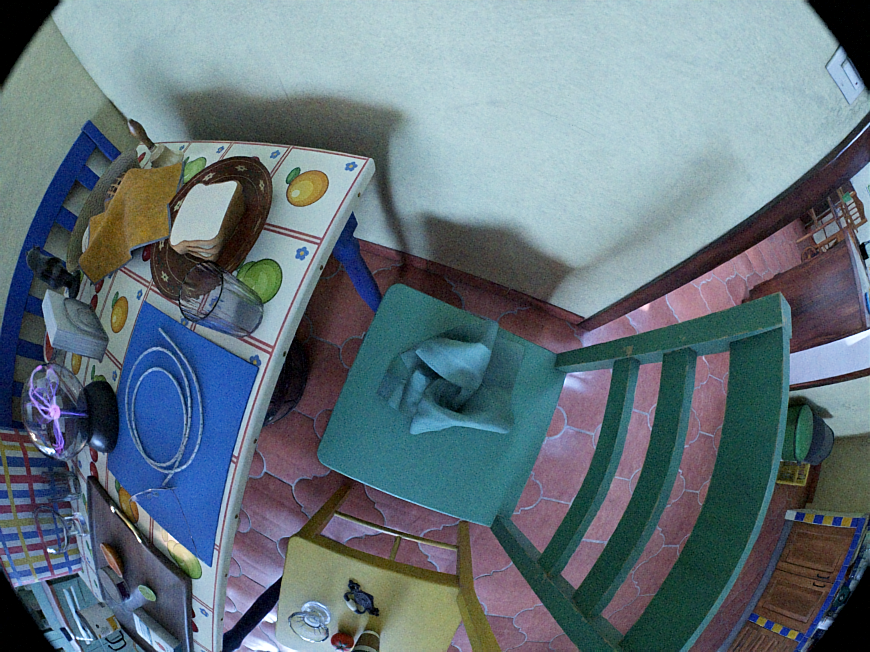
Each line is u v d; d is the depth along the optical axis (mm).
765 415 152
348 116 520
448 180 640
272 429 1027
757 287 1031
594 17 200
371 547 937
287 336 354
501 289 1081
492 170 561
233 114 553
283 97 486
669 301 1157
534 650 803
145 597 215
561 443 1029
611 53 239
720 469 187
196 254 346
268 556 905
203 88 453
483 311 1134
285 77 429
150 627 183
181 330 340
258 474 986
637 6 155
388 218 896
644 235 538
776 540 794
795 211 223
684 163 333
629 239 574
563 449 1024
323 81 434
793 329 728
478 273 1052
